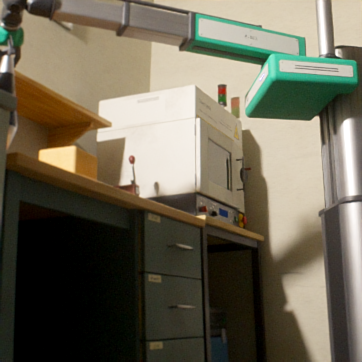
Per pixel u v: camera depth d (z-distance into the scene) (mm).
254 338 2709
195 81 3155
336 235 1854
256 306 2684
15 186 1288
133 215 1772
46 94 1981
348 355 1724
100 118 2280
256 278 2721
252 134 2999
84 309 1720
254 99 1916
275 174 2914
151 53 3267
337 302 1822
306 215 2824
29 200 1342
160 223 1875
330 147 1972
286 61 1768
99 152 2462
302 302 2712
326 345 2634
